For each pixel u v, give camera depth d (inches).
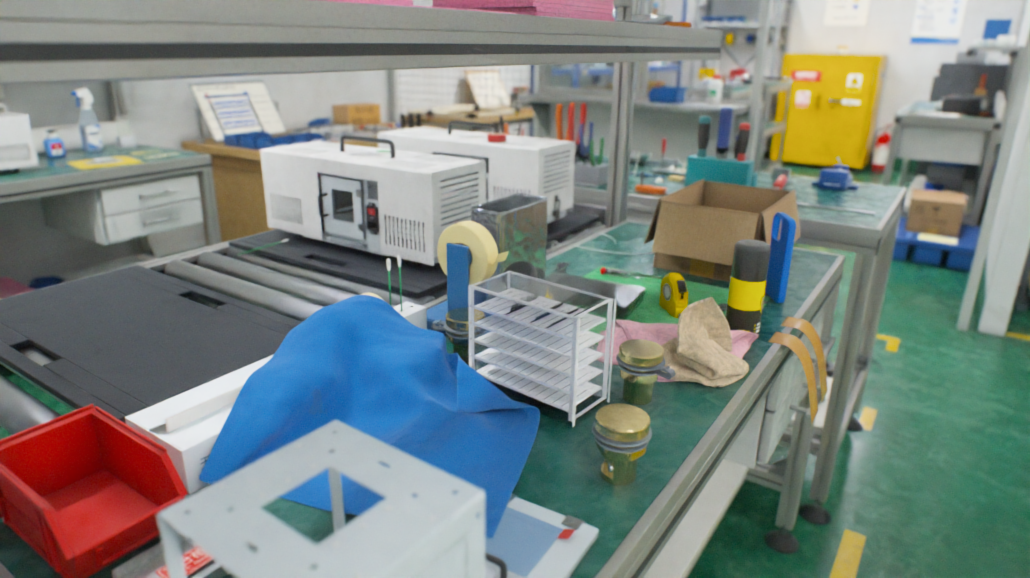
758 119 136.76
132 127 126.04
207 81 136.55
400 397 31.24
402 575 14.92
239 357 37.63
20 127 92.64
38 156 108.05
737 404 33.21
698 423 31.50
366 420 31.24
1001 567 63.47
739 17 284.53
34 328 41.18
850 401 75.71
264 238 60.76
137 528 22.67
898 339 113.92
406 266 53.32
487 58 31.83
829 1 271.51
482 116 173.43
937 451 82.06
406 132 70.76
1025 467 78.87
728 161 66.75
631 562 23.81
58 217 107.18
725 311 44.41
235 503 16.43
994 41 164.62
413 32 27.49
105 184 97.34
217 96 133.14
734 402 33.38
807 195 72.98
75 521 24.34
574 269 53.14
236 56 21.22
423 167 50.75
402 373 31.77
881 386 98.02
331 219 56.43
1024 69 103.46
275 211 60.24
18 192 88.34
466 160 53.76
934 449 82.48
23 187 88.75
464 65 30.55
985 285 122.74
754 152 138.96
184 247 139.57
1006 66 204.69
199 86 130.94
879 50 266.29
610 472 26.87
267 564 14.49
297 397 29.74
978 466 79.07
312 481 27.02
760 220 47.99
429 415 29.90
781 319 43.63
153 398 33.16
